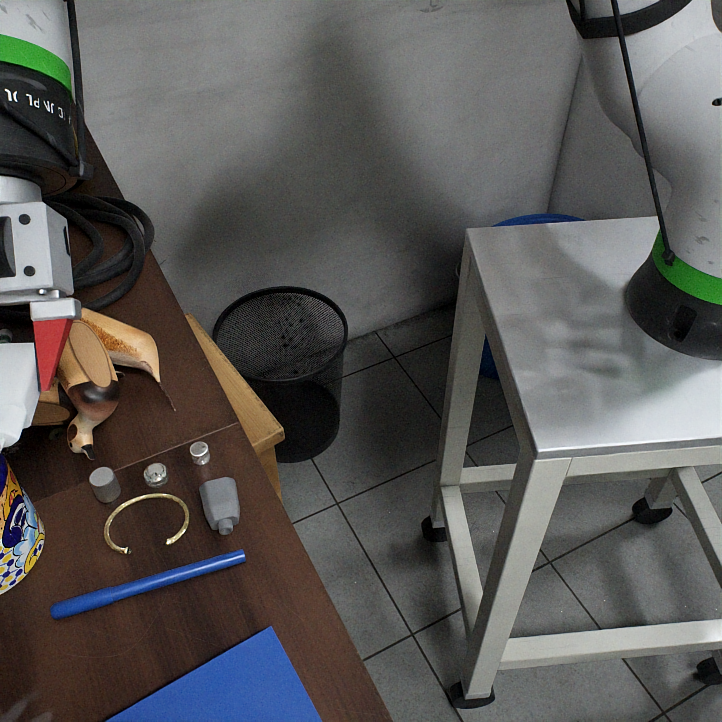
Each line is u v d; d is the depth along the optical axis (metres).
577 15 0.706
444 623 1.310
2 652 0.530
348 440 1.588
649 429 0.693
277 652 0.512
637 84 0.728
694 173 0.669
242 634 0.537
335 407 1.501
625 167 1.531
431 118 1.462
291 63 1.244
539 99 1.565
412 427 1.611
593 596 1.344
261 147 1.323
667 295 0.748
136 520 0.603
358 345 1.784
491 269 0.854
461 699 1.173
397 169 1.507
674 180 0.706
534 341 0.773
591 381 0.735
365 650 1.278
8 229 0.411
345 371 1.726
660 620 1.313
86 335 0.639
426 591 1.351
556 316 0.799
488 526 1.443
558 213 1.782
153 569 0.573
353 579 1.368
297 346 1.604
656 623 1.310
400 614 1.322
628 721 1.199
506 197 1.720
